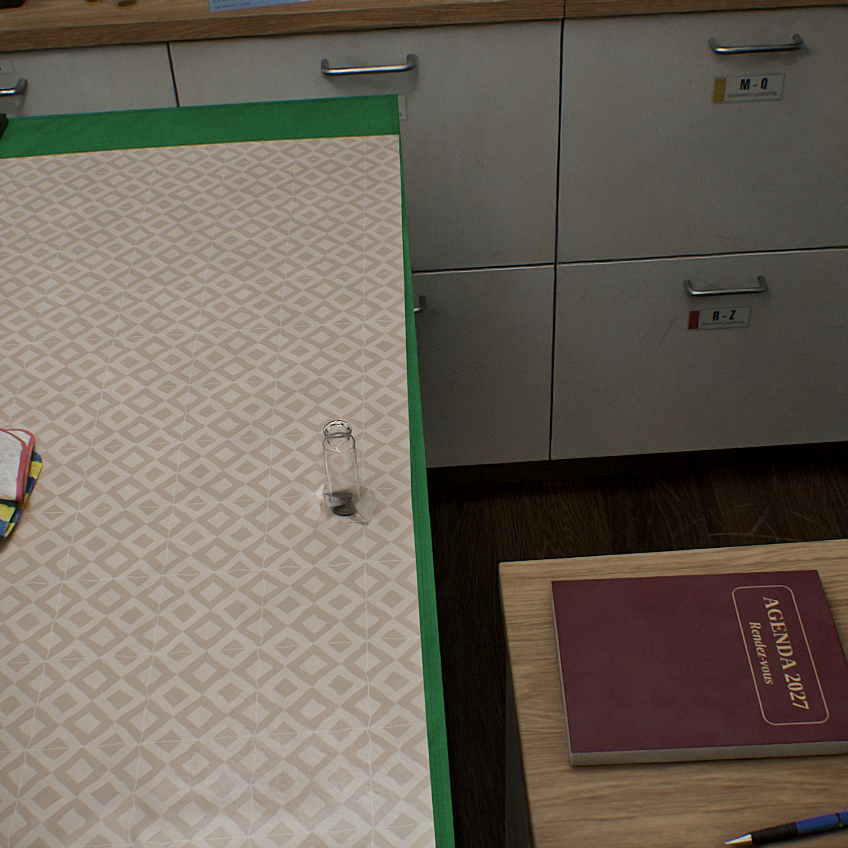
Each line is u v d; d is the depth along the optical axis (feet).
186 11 5.385
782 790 3.093
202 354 3.631
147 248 4.052
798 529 7.077
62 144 4.590
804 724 3.164
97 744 2.651
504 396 6.770
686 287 6.320
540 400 6.801
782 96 5.743
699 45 5.566
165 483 3.238
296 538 3.078
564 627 3.424
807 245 6.264
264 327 3.717
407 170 5.883
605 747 3.136
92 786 2.575
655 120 5.788
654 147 5.875
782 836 2.977
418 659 2.792
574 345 6.580
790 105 5.774
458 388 6.719
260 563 3.021
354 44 5.479
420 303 6.292
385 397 3.461
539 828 3.041
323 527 3.103
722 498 7.279
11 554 3.069
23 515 3.168
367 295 3.818
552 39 5.513
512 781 3.902
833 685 3.249
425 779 2.564
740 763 3.155
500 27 5.466
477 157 5.859
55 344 3.691
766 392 6.852
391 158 4.422
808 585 3.503
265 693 2.737
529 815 3.078
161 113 4.739
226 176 4.370
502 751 6.064
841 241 6.260
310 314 3.756
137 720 2.694
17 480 3.154
